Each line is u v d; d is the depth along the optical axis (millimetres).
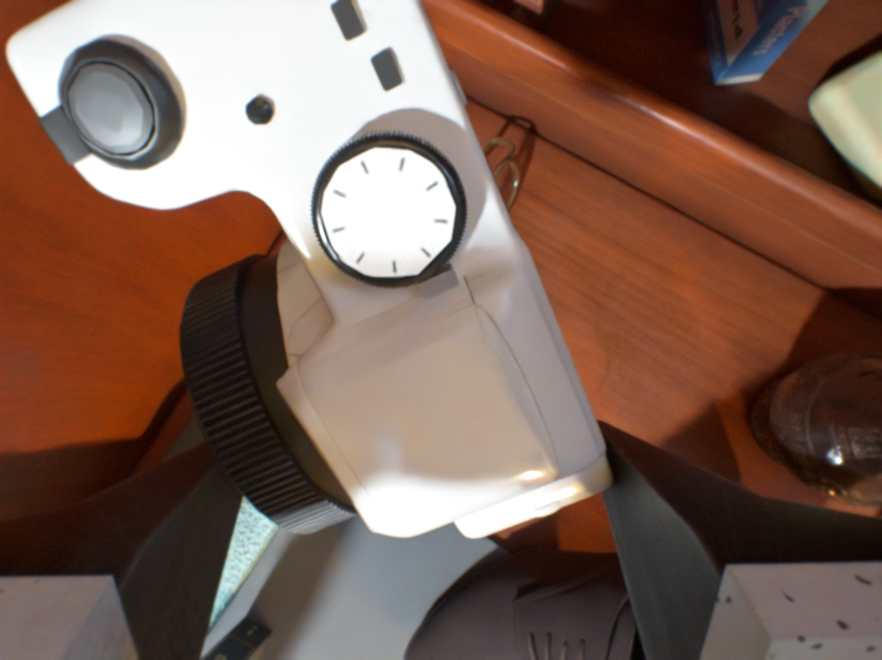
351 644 375
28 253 227
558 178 399
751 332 381
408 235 87
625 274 390
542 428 100
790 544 83
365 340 95
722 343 381
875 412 268
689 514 91
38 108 88
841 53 344
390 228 87
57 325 262
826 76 343
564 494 118
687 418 378
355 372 94
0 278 222
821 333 378
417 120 87
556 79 331
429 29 83
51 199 224
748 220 357
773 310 381
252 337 115
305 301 111
